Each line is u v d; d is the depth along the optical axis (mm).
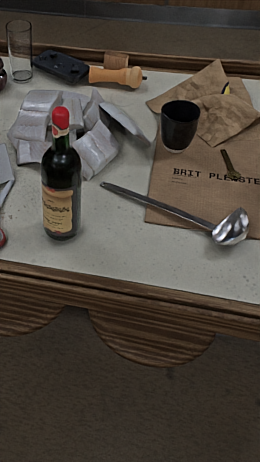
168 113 1312
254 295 1041
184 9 3205
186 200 1209
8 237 1155
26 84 1552
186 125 1243
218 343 1808
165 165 1291
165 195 1222
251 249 1116
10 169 1267
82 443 1602
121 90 1517
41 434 1622
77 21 3329
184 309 1031
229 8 3149
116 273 1082
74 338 1830
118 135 1381
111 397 1691
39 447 1598
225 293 1045
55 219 1090
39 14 3404
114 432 1620
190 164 1290
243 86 1493
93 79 1521
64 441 1607
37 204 1220
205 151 1321
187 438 1606
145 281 1067
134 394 1696
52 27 3289
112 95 1502
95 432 1622
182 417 1646
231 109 1353
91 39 3179
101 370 1751
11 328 1354
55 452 1587
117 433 1618
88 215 1192
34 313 1375
